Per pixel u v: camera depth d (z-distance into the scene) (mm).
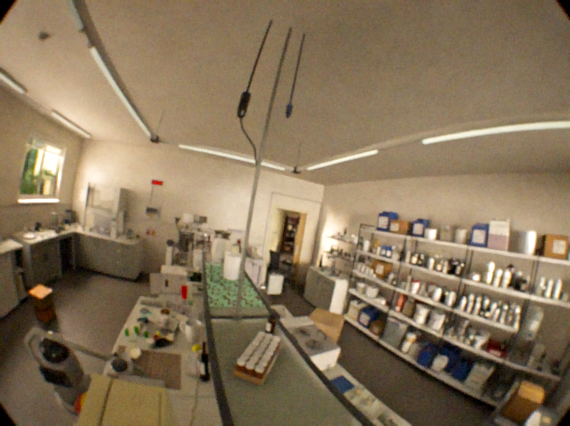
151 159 3790
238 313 758
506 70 399
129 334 957
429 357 1729
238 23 766
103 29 498
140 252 3587
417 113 1306
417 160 2282
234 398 339
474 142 1296
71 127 2070
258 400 348
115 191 2981
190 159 4195
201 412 590
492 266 1371
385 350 2497
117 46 725
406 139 1101
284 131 2380
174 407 556
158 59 1016
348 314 3527
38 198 1607
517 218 1286
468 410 734
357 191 4436
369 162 2907
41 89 664
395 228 2949
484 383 934
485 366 1007
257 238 4956
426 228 2527
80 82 957
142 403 162
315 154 3087
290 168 2623
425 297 2170
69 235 2287
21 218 1103
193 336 1167
